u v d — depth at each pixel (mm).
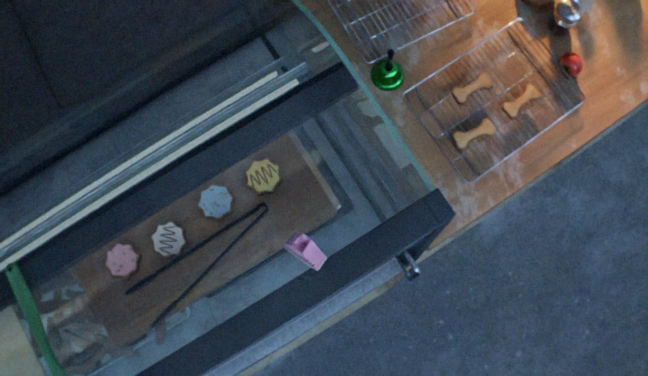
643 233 2306
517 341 2234
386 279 1507
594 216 2329
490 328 2249
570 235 2316
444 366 2225
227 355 942
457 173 1464
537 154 1468
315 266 932
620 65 1514
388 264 1515
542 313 2254
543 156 1466
